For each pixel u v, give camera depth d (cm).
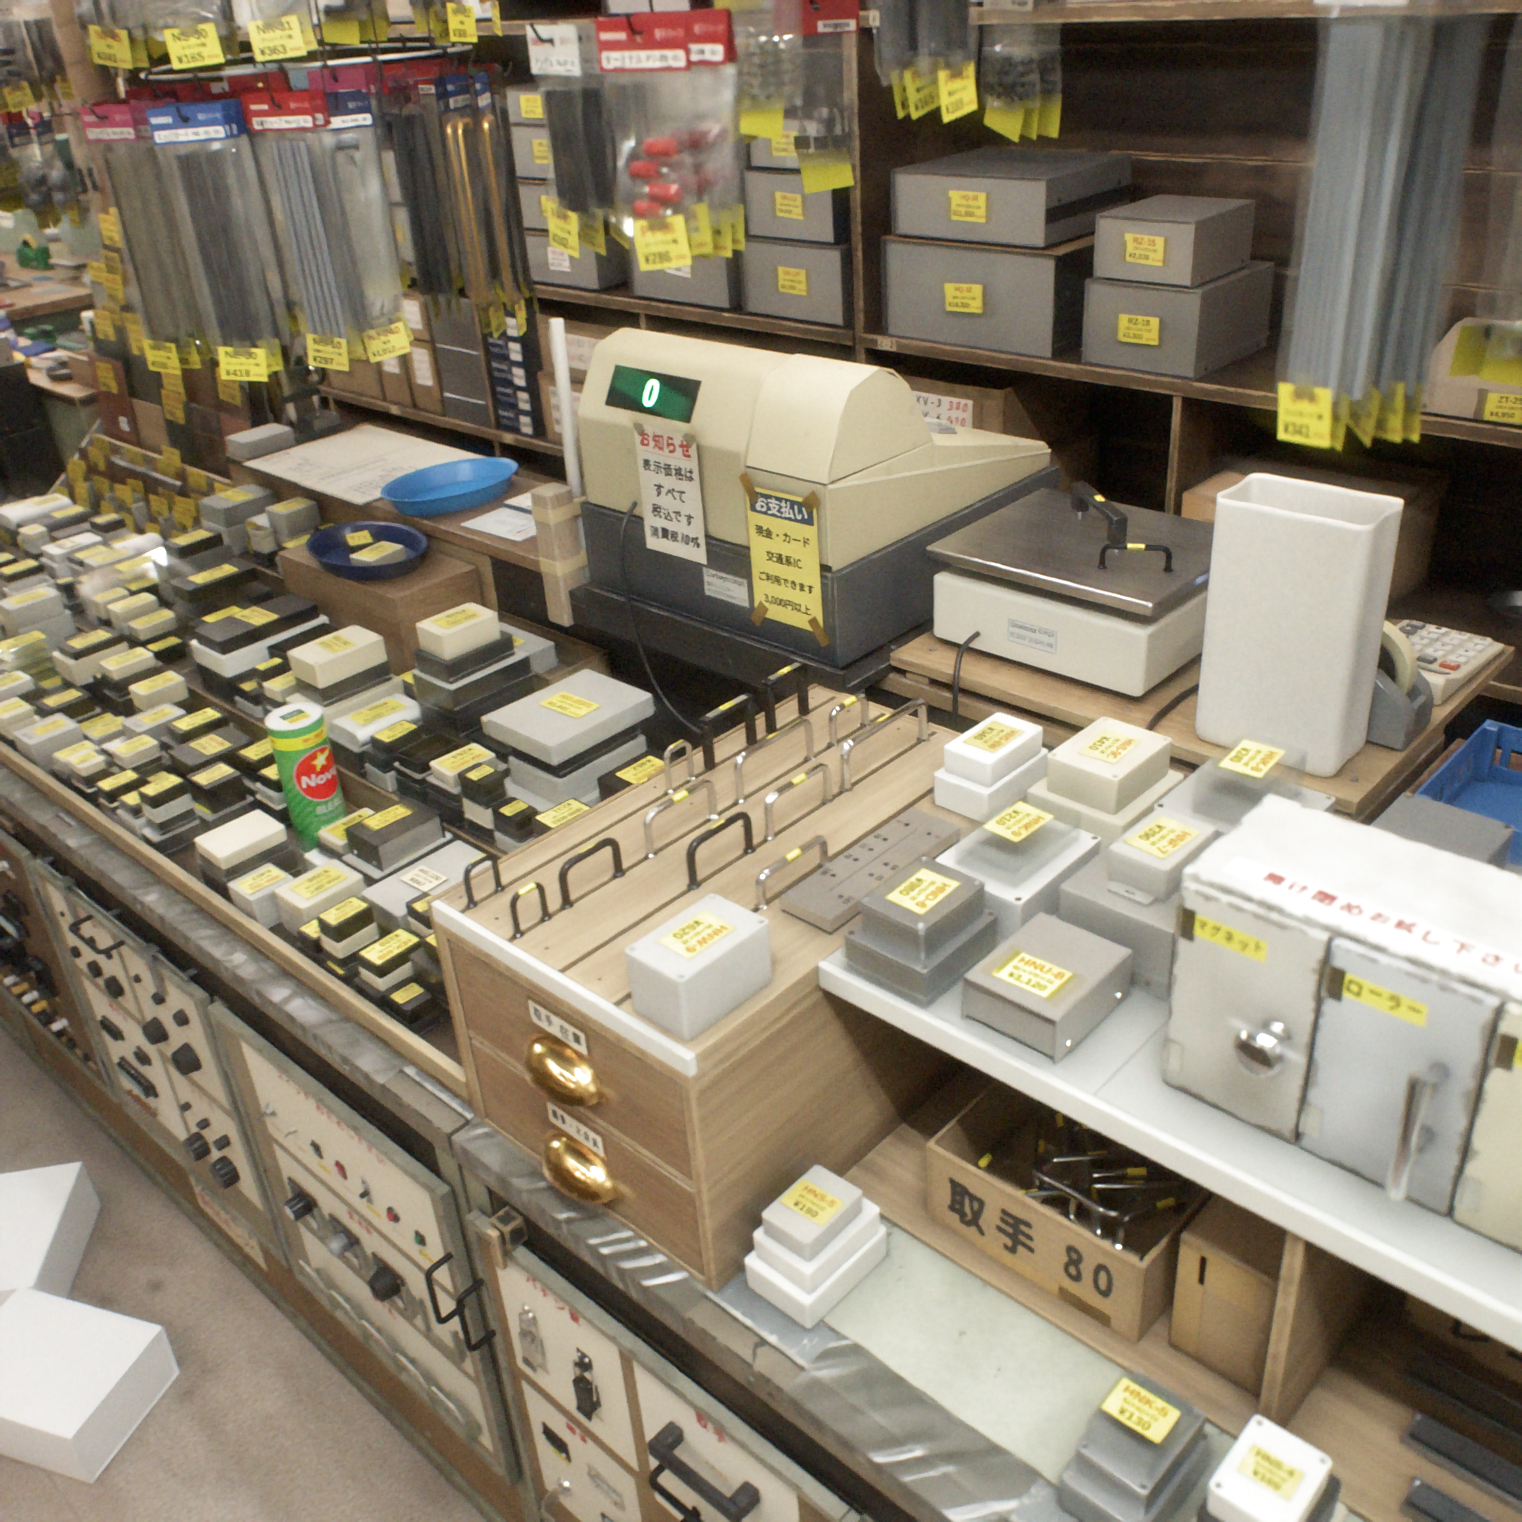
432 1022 146.7
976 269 218.5
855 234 229.4
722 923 109.4
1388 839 93.6
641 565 172.7
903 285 229.0
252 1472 189.9
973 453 164.1
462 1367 158.9
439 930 125.6
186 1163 209.9
